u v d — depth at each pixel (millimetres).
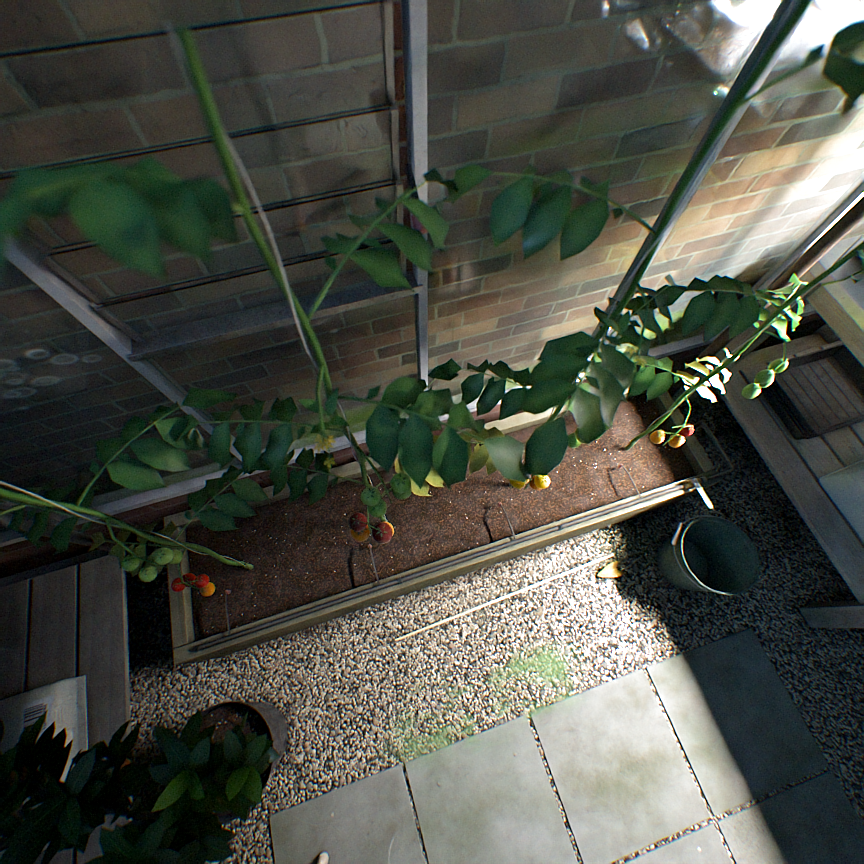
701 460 1551
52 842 792
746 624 1616
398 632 1594
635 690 1522
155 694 1509
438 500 1526
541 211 529
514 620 1612
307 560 1436
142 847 685
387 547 1462
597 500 1532
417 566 1435
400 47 683
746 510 1790
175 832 739
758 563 1471
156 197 254
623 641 1589
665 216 534
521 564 1695
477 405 971
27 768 742
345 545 1460
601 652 1573
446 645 1578
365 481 1011
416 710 1496
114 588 1399
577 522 1441
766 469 1864
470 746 1452
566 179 543
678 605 1640
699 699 1512
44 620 1360
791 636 1601
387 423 581
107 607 1376
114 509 1412
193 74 265
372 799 1393
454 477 578
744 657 1567
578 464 1589
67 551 1582
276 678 1531
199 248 255
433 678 1535
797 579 1682
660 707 1506
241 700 1504
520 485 1229
